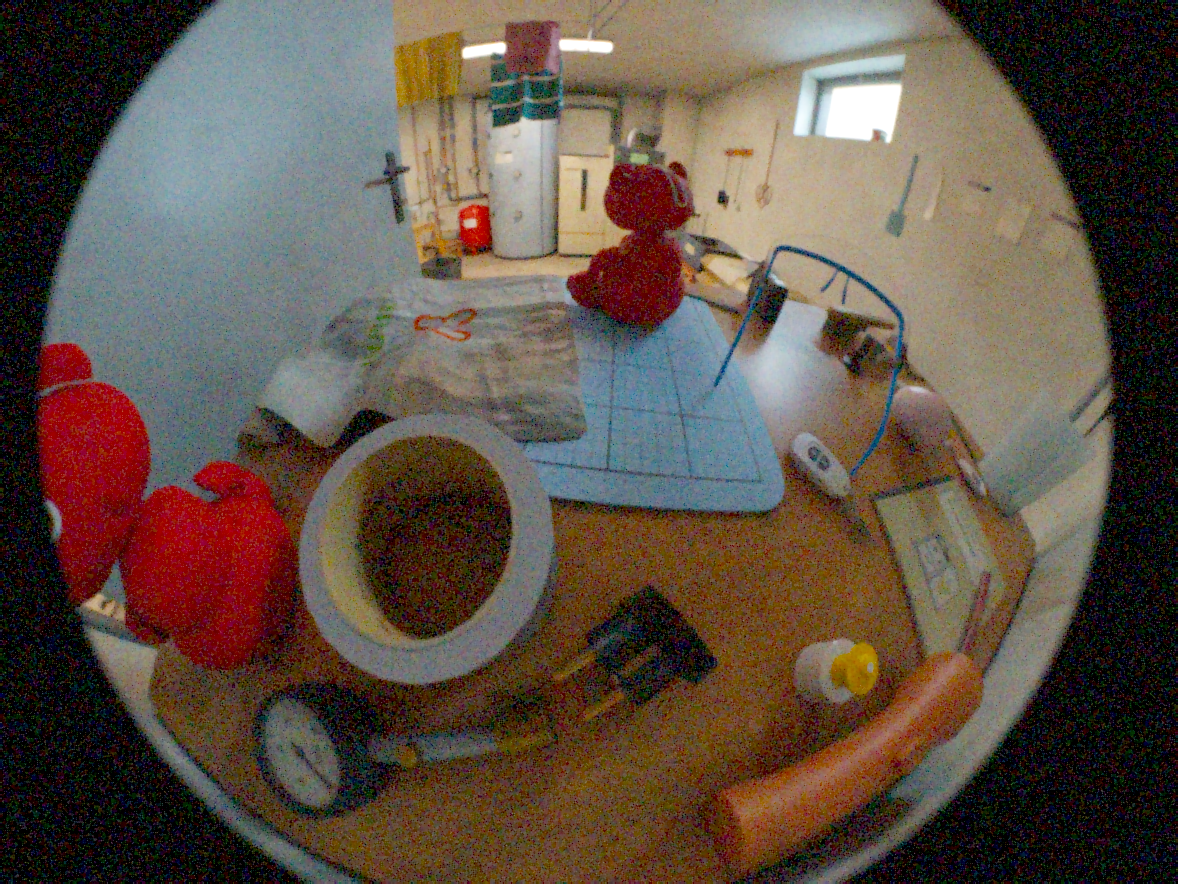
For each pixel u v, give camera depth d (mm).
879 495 136
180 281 107
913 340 674
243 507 74
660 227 202
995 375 298
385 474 111
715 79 1337
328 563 71
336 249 399
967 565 72
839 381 239
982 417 358
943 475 141
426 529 130
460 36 544
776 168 1309
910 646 59
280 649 65
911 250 583
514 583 74
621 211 195
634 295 237
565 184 2470
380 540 113
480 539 130
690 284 383
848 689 51
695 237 1693
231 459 207
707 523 138
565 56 1308
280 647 66
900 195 536
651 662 67
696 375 222
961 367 446
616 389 206
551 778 53
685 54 1046
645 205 183
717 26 614
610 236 2864
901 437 180
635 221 197
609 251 228
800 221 1260
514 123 1107
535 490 95
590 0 575
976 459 147
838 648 66
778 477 154
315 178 282
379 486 110
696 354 244
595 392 203
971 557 74
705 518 140
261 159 160
